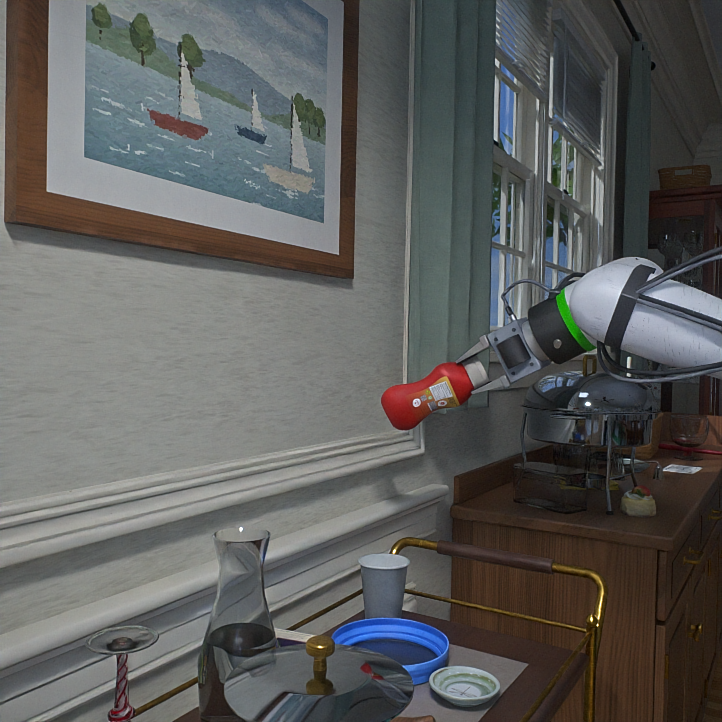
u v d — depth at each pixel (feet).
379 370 4.861
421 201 4.829
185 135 3.224
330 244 4.238
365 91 4.611
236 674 2.289
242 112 3.544
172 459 3.272
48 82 2.638
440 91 4.828
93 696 2.888
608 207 10.198
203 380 3.429
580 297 2.986
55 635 2.626
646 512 5.415
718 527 8.141
